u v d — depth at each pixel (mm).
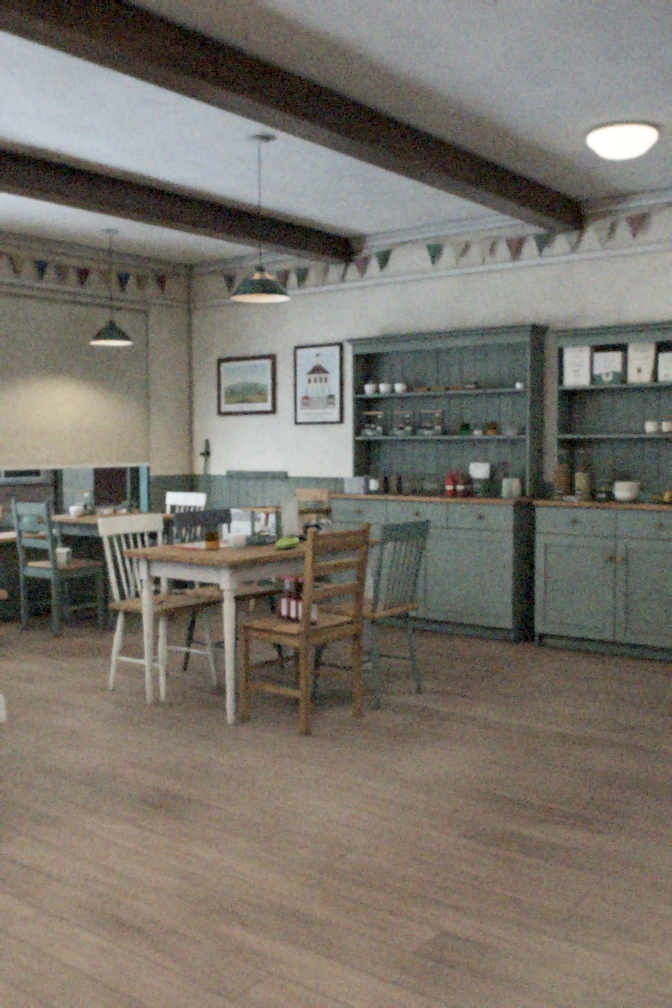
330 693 4988
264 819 3306
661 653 5667
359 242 7230
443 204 6219
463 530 6361
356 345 7088
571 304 6278
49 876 2859
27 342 7130
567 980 2284
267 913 2634
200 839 3137
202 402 8354
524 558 6276
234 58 3720
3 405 6990
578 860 2956
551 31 3569
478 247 6664
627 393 6066
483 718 4514
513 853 3014
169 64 3467
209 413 8310
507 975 2310
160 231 6962
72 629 6743
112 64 3428
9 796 3519
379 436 7015
